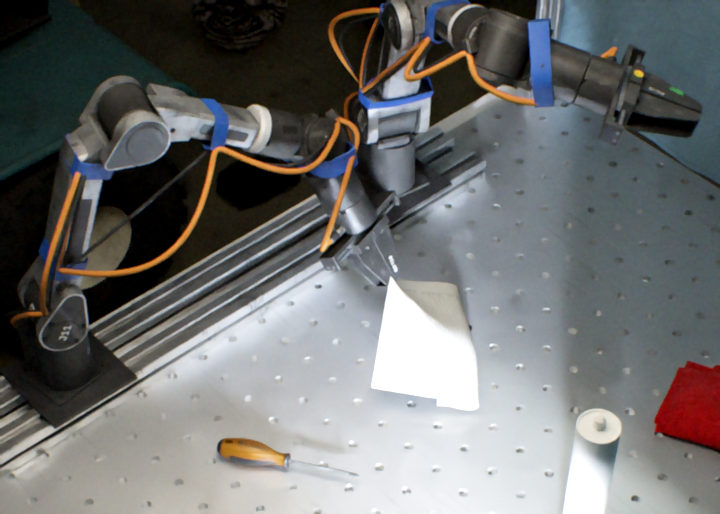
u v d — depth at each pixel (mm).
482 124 2318
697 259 2111
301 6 3976
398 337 1893
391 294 1898
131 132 1621
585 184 2221
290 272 2038
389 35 1811
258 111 1743
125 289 3102
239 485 1849
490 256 2116
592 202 2194
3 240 2792
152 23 3926
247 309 2001
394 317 1894
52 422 1850
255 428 1902
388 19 1794
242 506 1818
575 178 2230
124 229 3050
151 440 1889
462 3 1698
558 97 1562
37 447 1862
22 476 1850
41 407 1866
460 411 1920
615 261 2108
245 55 3829
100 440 1889
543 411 1920
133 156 1645
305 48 3849
